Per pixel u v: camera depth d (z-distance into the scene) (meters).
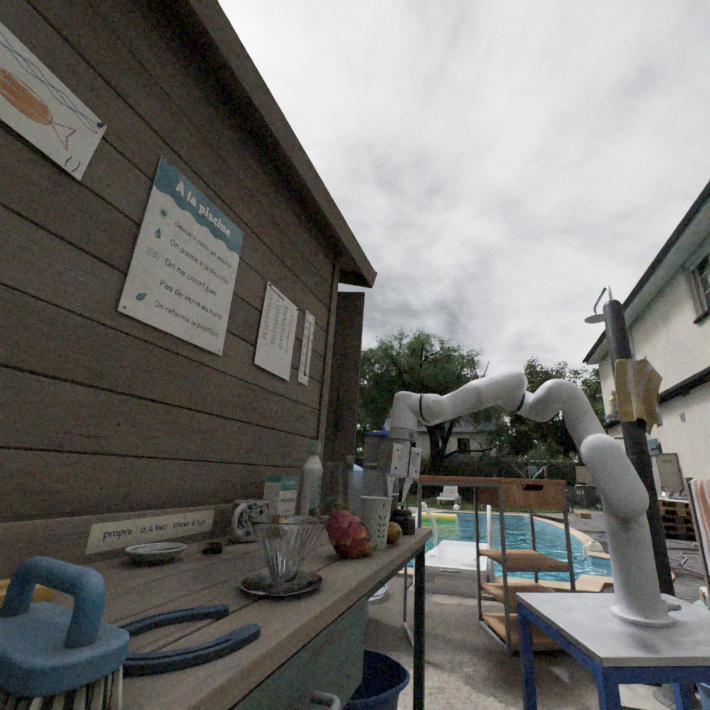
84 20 0.706
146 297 0.798
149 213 0.816
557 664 2.043
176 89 0.914
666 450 9.058
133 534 0.707
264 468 1.181
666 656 0.664
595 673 0.666
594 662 0.670
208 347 0.966
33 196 0.611
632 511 0.827
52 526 0.580
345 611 0.524
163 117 0.872
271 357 1.241
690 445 7.932
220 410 1.003
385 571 0.699
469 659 2.068
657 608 0.820
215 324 0.995
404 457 0.960
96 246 0.706
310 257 1.568
